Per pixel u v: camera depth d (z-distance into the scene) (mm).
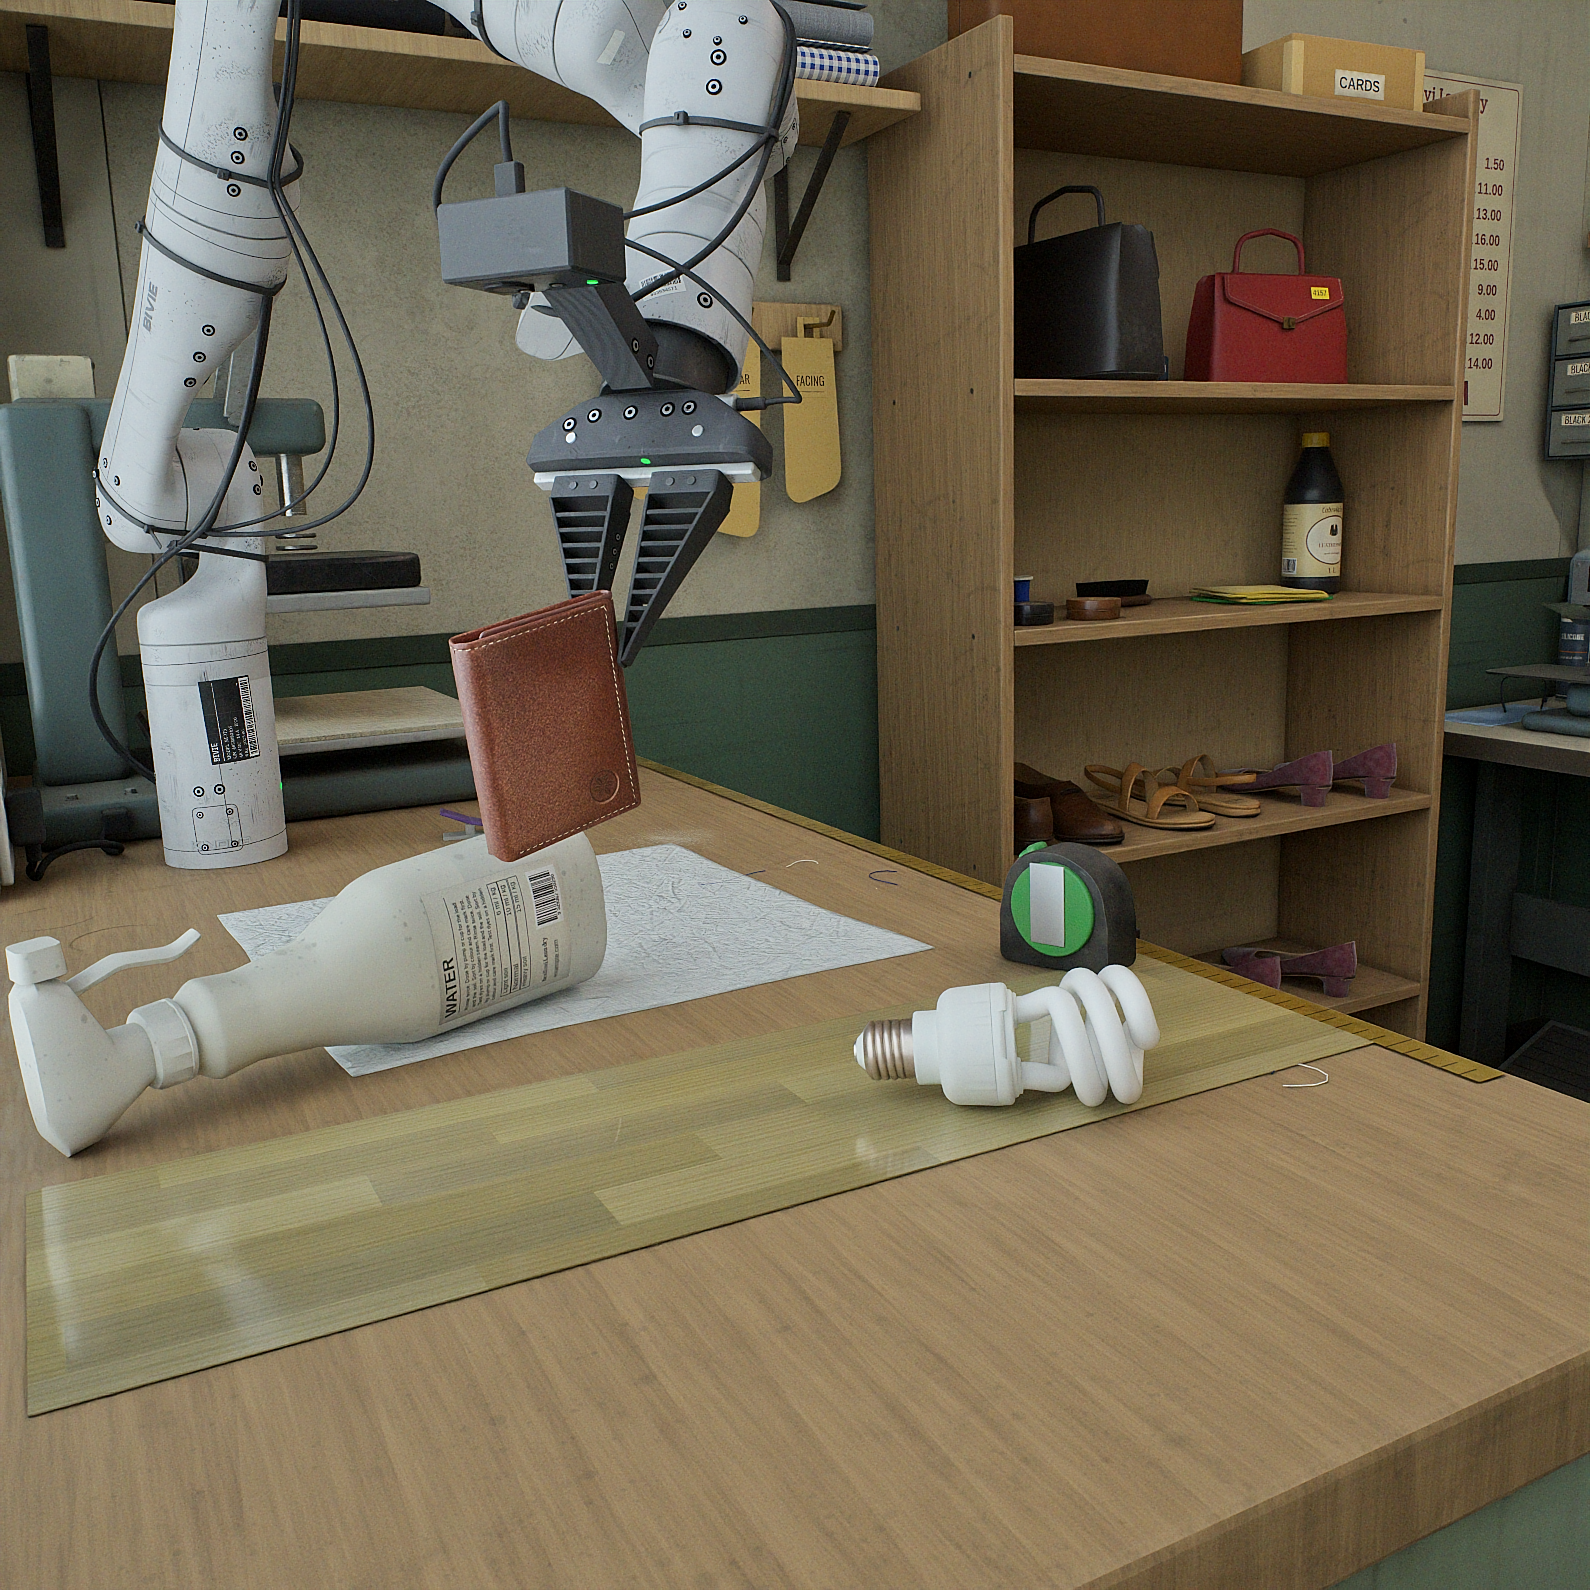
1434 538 2127
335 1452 408
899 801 2026
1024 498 2109
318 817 1283
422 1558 365
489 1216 540
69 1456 409
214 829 1098
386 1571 361
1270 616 1969
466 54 1473
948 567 1850
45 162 1433
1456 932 2750
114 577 1581
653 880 1027
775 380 1909
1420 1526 411
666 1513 379
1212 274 2204
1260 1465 390
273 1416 425
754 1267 501
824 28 1666
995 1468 392
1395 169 2110
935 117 1759
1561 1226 510
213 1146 611
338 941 675
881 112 1720
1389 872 2272
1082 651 2205
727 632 1934
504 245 598
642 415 706
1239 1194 542
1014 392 1719
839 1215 535
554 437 723
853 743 2056
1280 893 2483
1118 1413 414
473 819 1185
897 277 1874
